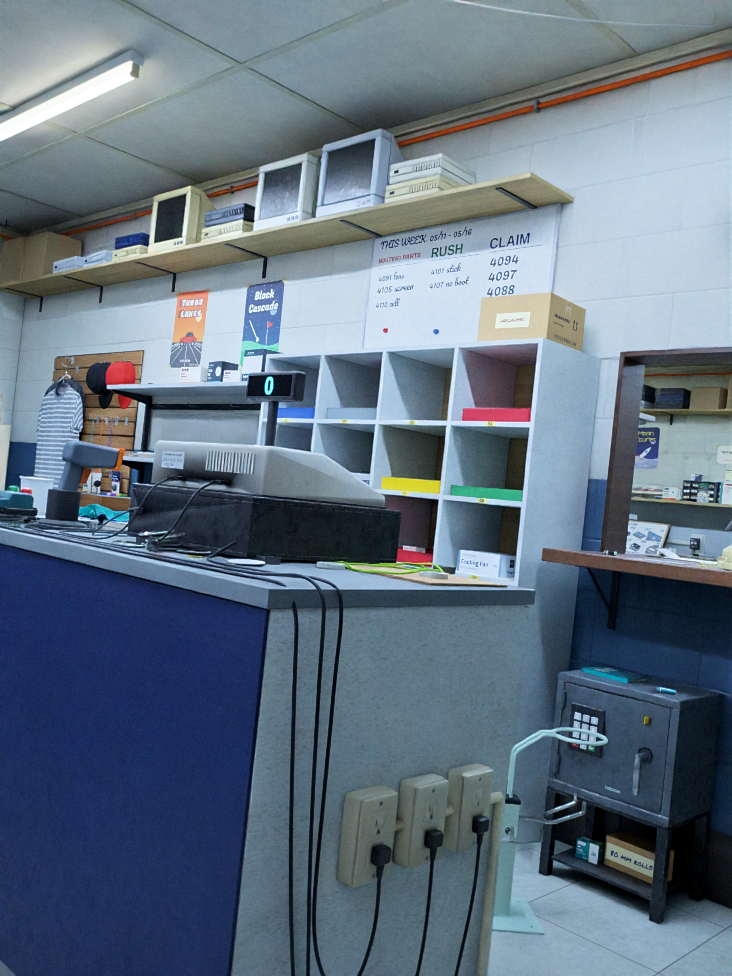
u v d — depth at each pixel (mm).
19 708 1502
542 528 2823
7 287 5694
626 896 2592
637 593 2855
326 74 3343
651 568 2506
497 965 2117
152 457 4541
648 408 8445
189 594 1199
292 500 1504
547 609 2875
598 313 3034
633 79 2989
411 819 1261
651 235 2924
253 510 1444
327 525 1563
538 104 3245
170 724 1204
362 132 3816
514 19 2845
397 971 1308
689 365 8300
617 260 3000
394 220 3536
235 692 1116
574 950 2232
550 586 2878
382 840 1209
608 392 2984
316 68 3305
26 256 5533
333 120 3741
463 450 3039
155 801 1214
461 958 1337
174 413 4733
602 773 2577
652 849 2581
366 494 1645
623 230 2994
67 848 1360
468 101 3441
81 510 2100
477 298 3378
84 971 1299
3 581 1581
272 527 1475
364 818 1182
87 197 5139
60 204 5331
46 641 1457
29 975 1406
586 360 2942
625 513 3016
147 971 1194
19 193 5202
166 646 1225
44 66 3529
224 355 4468
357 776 1220
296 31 3057
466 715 1386
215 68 3389
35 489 2324
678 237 2858
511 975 2078
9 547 1576
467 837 1347
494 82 3269
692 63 2849
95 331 5373
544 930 2322
